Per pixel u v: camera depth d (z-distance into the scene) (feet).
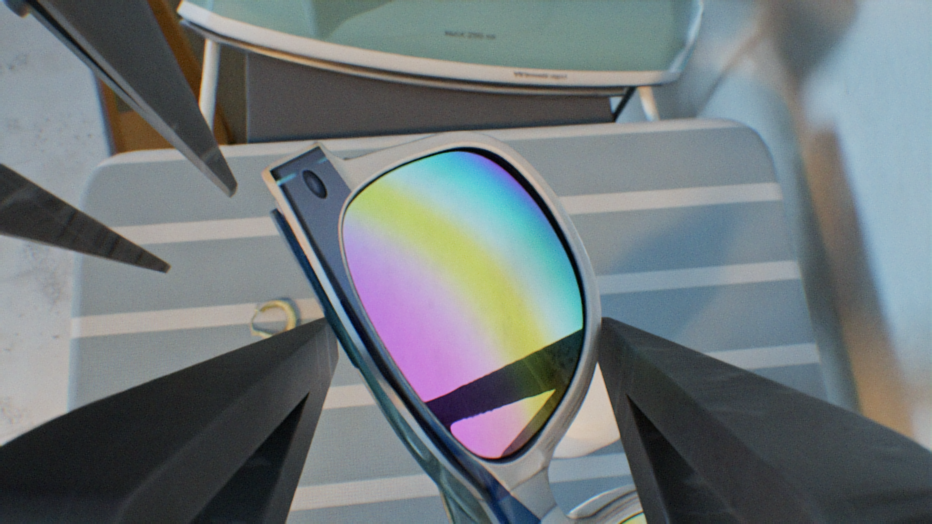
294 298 1.234
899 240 1.288
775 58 1.646
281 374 0.373
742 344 1.270
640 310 1.273
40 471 0.248
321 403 0.450
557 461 1.192
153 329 1.203
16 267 1.508
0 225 0.333
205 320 1.213
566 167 1.338
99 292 1.213
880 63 1.303
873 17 1.312
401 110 1.403
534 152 1.342
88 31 0.341
